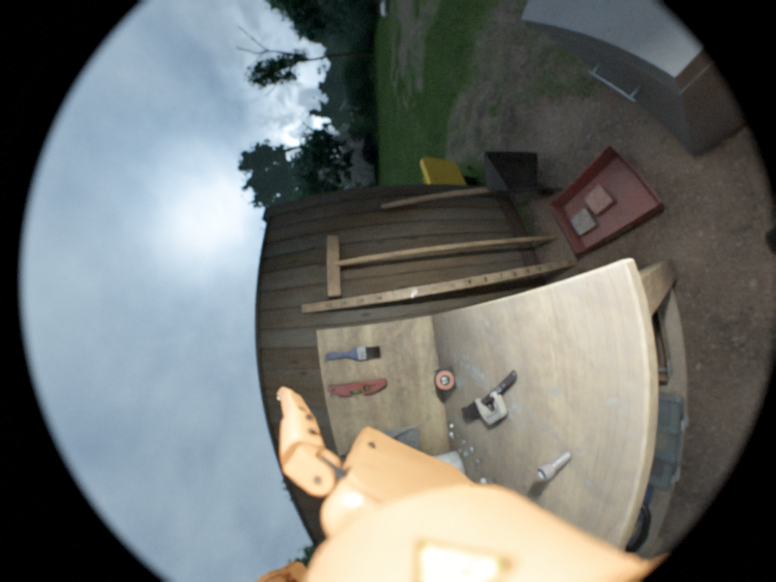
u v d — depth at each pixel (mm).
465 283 665
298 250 806
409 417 550
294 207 885
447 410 542
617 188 330
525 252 901
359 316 738
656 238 228
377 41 4598
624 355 62
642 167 209
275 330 689
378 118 9550
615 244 403
